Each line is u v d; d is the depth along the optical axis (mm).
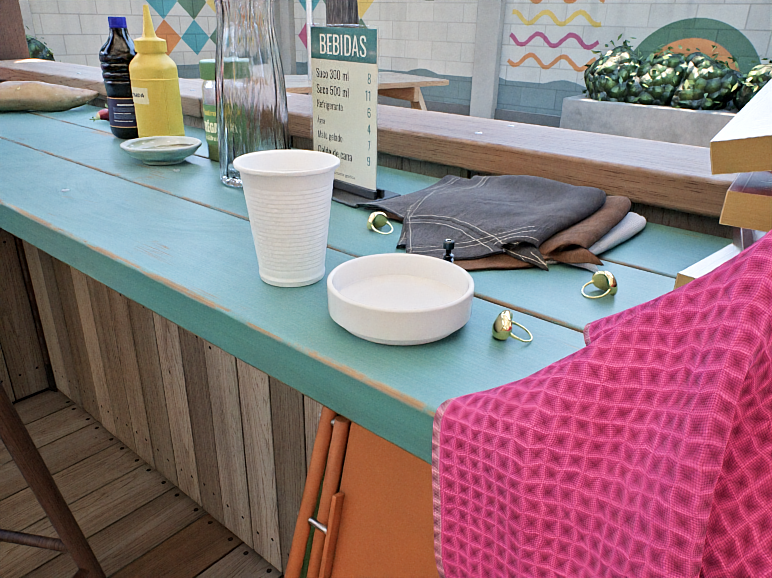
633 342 243
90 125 1005
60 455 1688
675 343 233
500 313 358
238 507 1372
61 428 1798
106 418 1757
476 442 276
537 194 550
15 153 797
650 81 5059
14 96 1087
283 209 393
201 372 1297
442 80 4041
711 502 207
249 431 1236
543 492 256
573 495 249
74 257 520
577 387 249
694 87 4858
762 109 359
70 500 1534
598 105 5331
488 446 271
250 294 410
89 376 1747
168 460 1557
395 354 341
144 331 1419
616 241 503
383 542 795
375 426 324
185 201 610
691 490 206
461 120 807
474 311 394
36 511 1498
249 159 423
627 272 461
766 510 214
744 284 213
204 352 1263
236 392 1222
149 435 1588
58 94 1115
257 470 1264
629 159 598
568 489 251
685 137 4959
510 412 264
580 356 253
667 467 216
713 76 4781
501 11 6282
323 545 864
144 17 807
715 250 510
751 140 314
